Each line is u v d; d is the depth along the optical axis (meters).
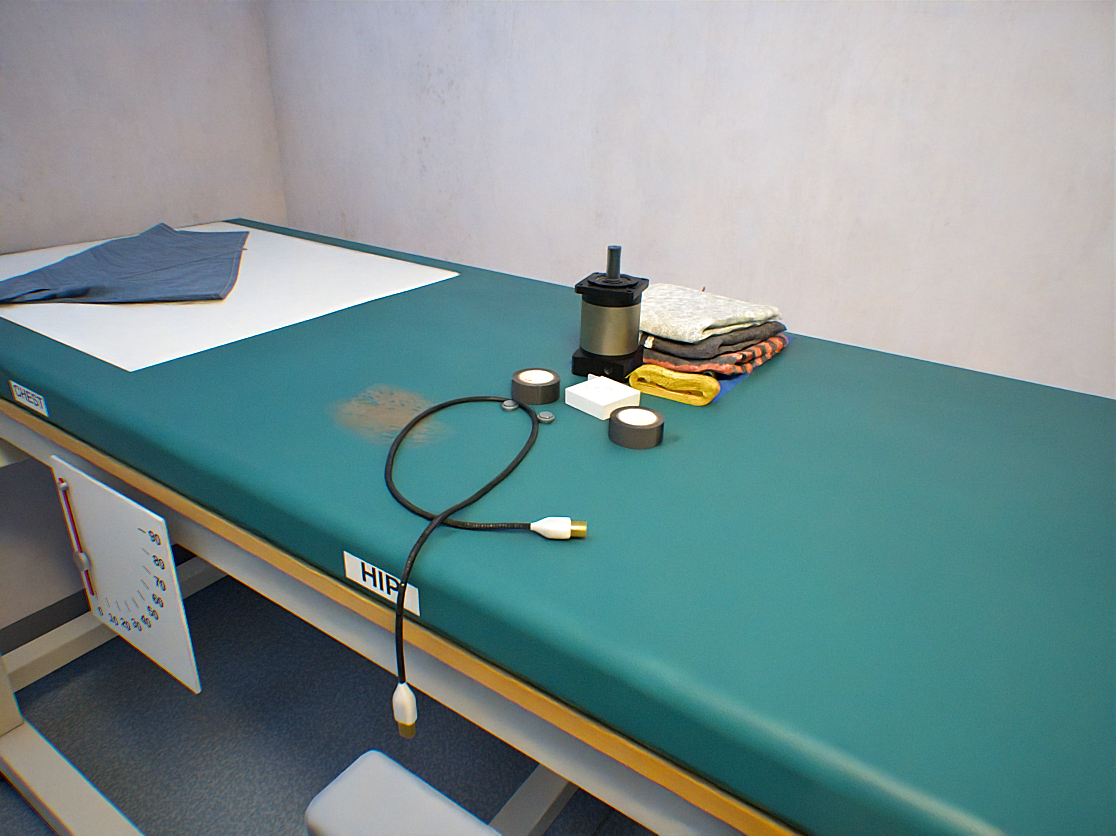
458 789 1.201
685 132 1.074
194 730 1.293
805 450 0.635
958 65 0.867
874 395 0.747
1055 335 0.898
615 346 0.750
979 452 0.640
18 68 1.176
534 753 0.510
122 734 1.282
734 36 0.994
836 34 0.927
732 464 0.610
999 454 0.638
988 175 0.885
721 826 0.431
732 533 0.519
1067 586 0.475
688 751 0.398
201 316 0.917
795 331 1.076
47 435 0.787
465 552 0.491
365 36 1.350
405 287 1.057
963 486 0.587
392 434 0.643
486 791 1.199
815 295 1.044
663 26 1.043
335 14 1.373
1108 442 0.664
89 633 1.270
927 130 0.905
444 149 1.331
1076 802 0.334
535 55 1.169
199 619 1.546
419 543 0.492
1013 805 0.332
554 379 0.714
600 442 0.639
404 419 0.669
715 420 0.685
